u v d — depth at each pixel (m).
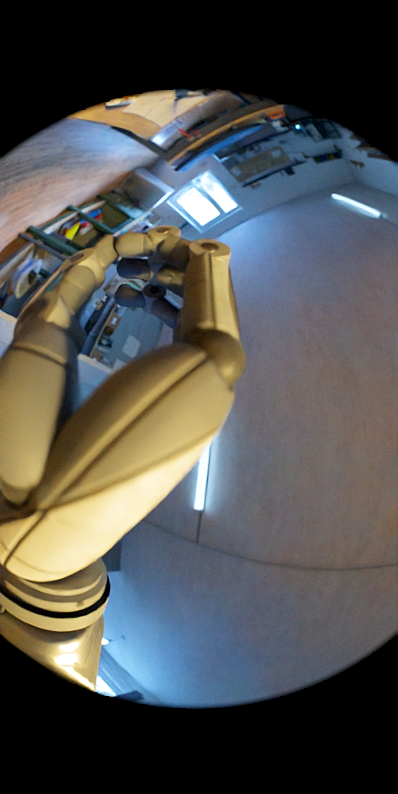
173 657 0.518
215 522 1.114
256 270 1.844
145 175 1.482
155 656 0.569
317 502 0.761
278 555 0.748
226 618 0.653
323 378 0.994
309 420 0.979
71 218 1.190
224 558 0.940
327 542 0.613
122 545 1.636
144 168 1.440
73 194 0.916
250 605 0.642
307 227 1.486
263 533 0.877
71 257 0.057
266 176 1.562
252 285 1.787
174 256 0.063
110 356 2.139
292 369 1.172
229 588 0.794
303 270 1.356
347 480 0.696
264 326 1.475
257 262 1.895
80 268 0.054
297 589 0.554
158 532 1.394
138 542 1.498
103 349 1.942
